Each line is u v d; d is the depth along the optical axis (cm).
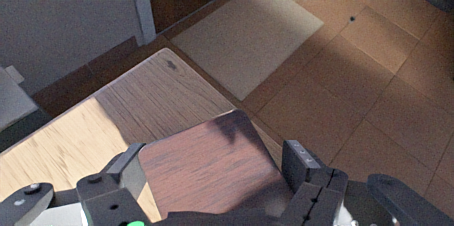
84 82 110.9
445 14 173.7
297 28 145.2
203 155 12.0
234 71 124.9
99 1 91.0
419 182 113.3
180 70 18.3
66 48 93.8
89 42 99.8
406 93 136.0
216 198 11.2
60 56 94.2
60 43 90.6
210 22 137.3
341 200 8.2
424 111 132.2
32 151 14.3
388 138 121.3
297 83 128.1
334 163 111.3
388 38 153.8
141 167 11.5
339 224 9.8
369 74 138.2
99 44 104.2
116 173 10.1
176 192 11.1
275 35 140.2
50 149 14.5
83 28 93.5
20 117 63.3
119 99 16.5
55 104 104.5
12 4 71.2
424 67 147.1
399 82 138.8
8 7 70.9
